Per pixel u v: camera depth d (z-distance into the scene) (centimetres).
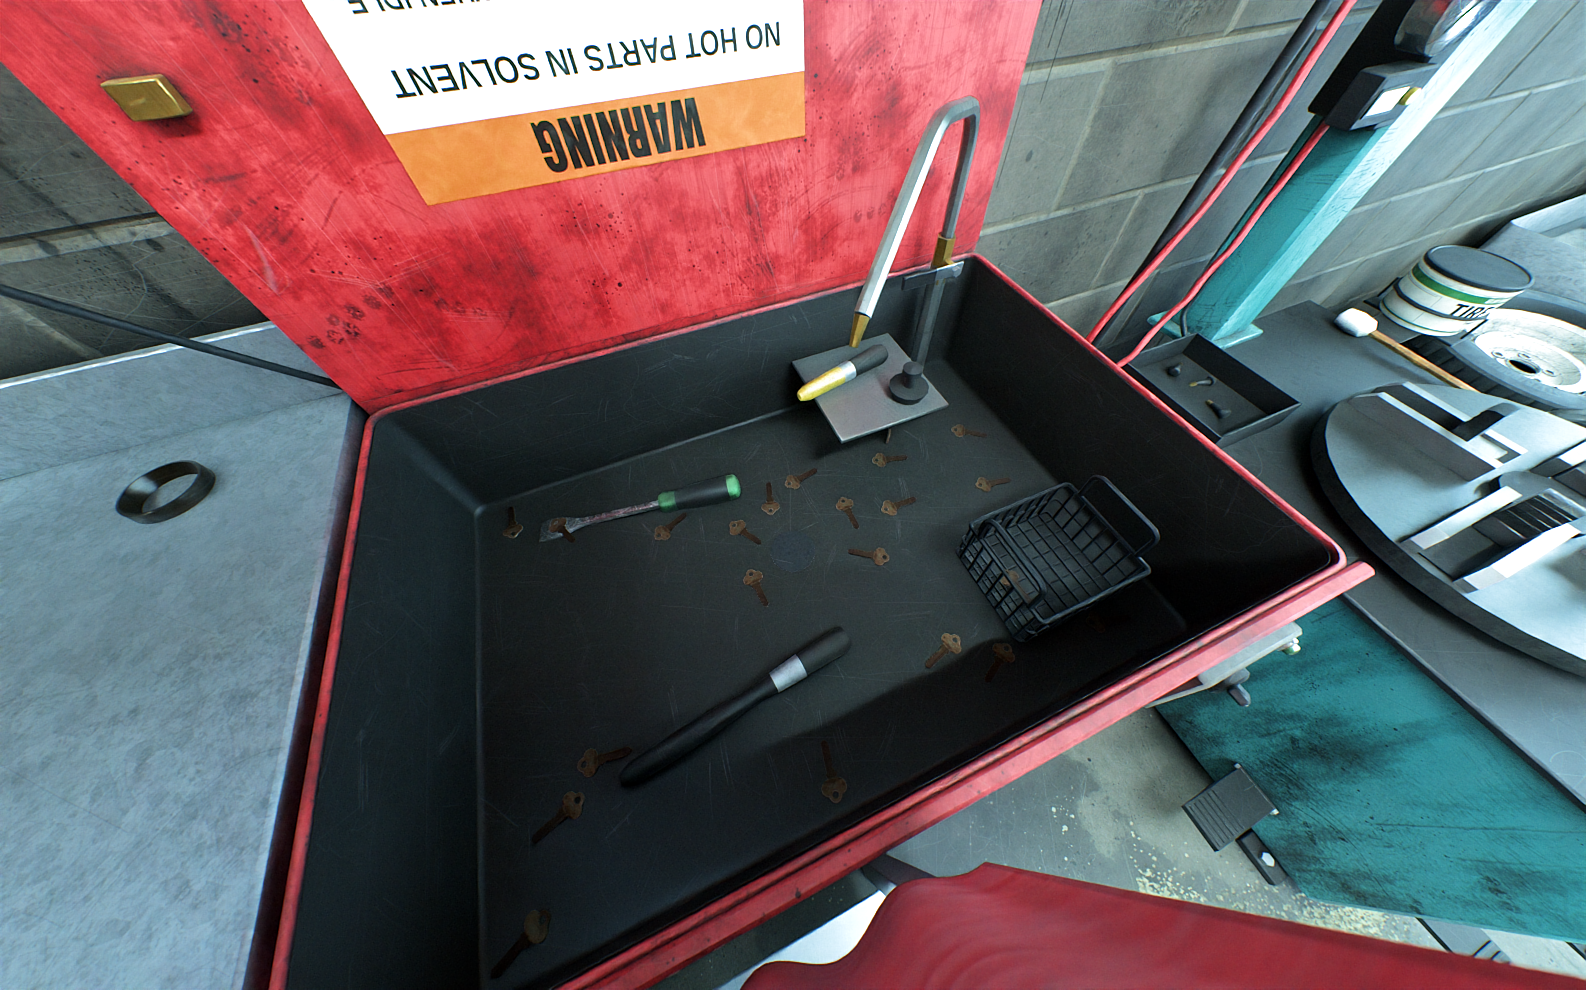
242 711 34.0
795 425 75.2
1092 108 68.7
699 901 33.2
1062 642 54.6
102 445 48.0
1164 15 62.3
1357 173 73.8
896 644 54.8
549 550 62.9
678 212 49.3
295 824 31.5
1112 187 81.3
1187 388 92.7
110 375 44.1
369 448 49.0
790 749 48.8
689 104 43.1
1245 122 58.7
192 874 28.6
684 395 66.7
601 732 50.0
